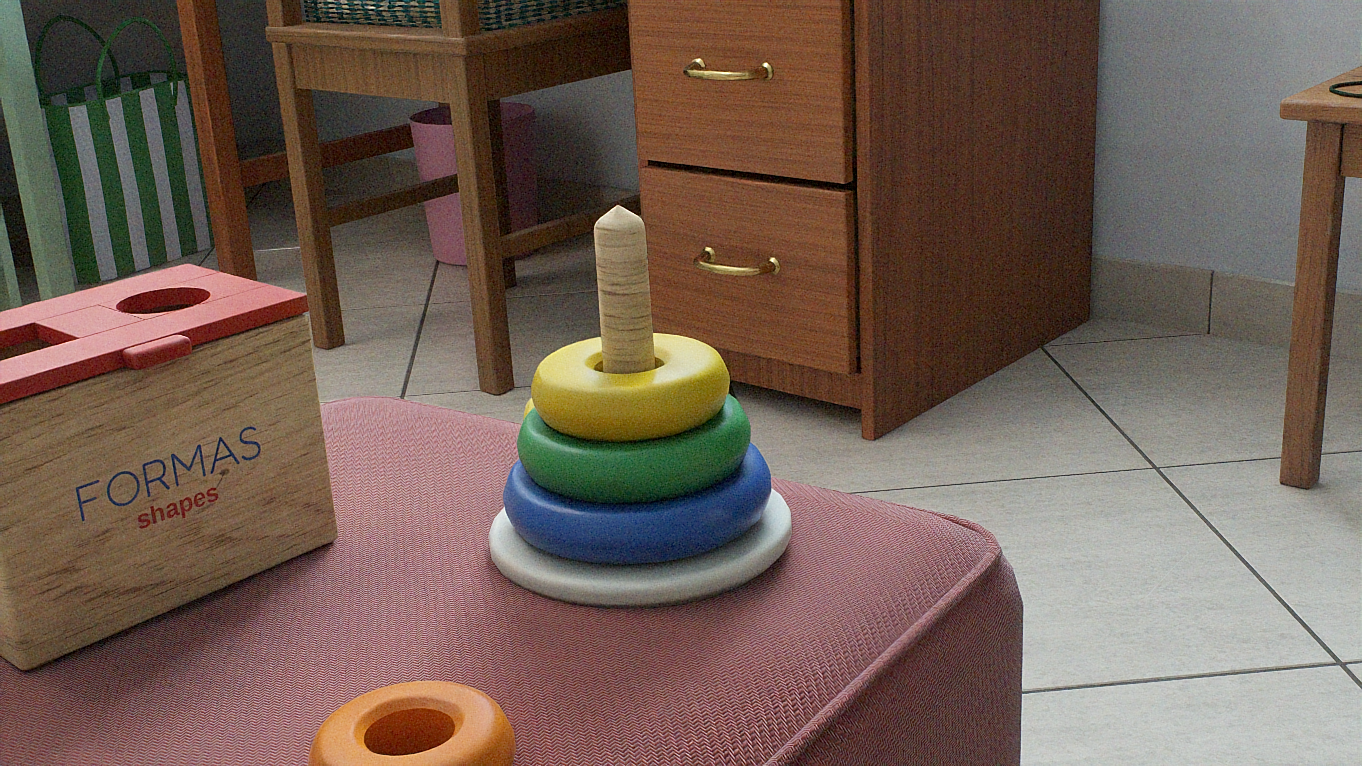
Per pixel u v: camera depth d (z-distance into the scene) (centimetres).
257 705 54.3
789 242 176.8
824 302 176.0
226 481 61.7
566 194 280.3
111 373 57.3
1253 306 202.9
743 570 59.7
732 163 178.9
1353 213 192.2
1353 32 186.1
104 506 58.0
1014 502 161.7
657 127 184.7
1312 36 189.3
